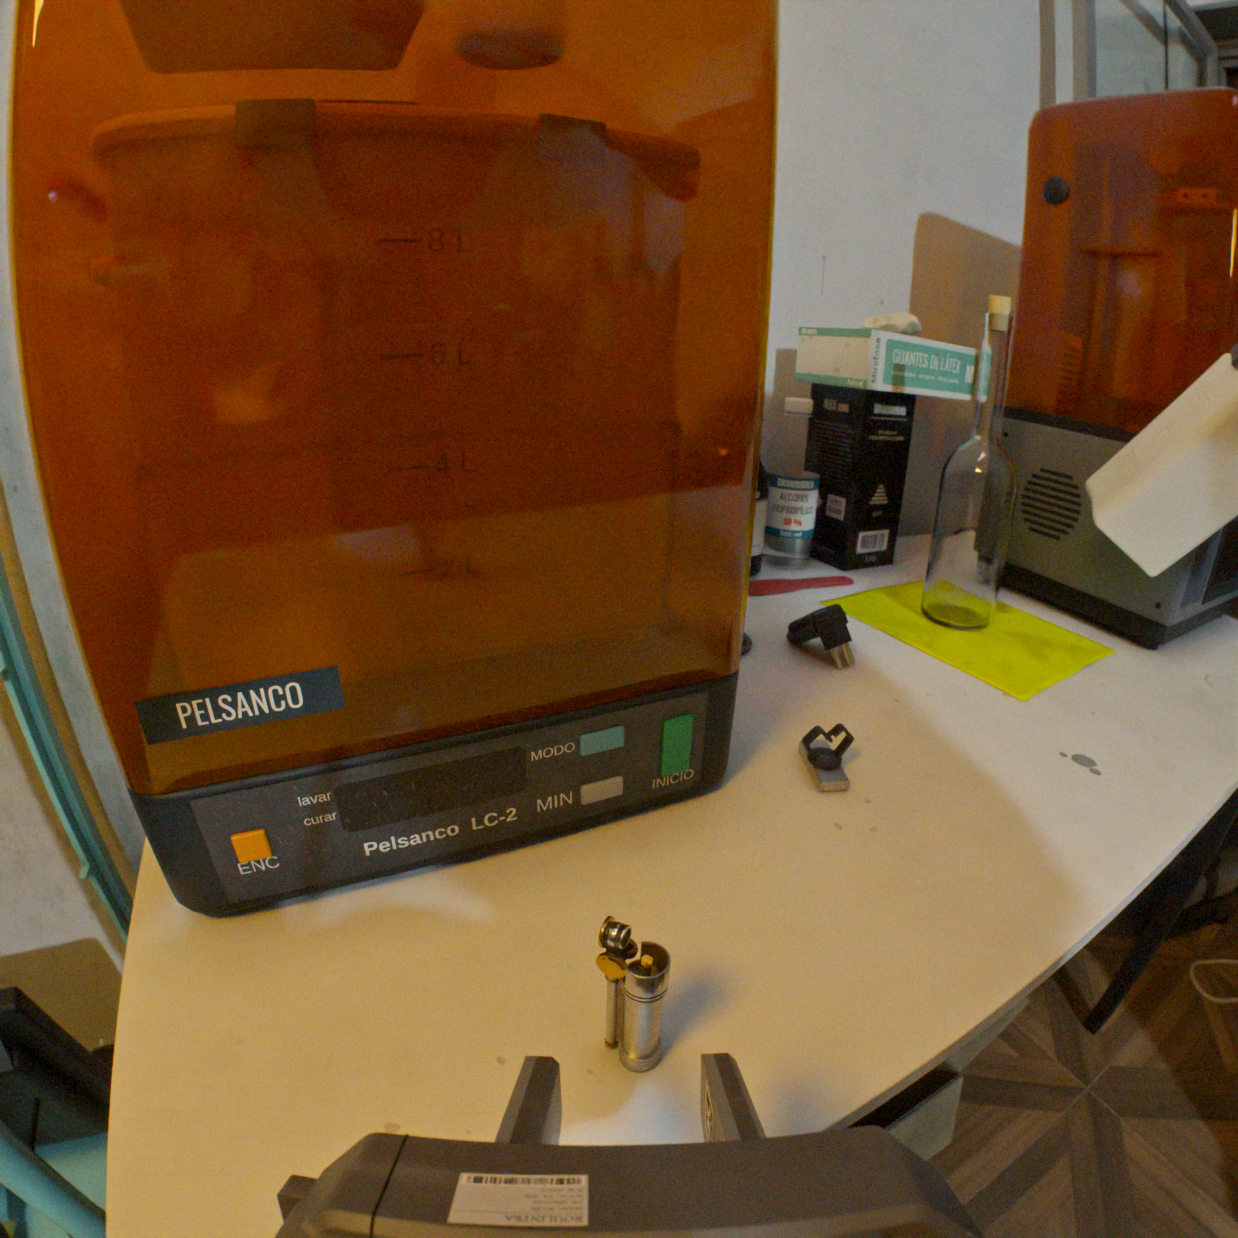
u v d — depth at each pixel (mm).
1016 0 712
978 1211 653
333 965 261
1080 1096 787
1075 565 657
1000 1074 849
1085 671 553
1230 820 678
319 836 279
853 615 658
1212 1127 675
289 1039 224
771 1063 227
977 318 939
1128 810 362
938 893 309
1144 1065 810
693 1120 206
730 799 384
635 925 294
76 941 671
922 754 428
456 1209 78
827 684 520
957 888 311
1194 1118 699
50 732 523
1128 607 605
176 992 234
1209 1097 724
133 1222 143
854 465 744
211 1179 165
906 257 832
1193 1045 821
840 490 773
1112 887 301
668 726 344
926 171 786
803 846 345
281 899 283
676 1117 207
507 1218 77
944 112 755
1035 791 386
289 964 258
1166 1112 723
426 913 295
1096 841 337
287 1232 76
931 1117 630
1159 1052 826
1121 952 1040
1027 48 761
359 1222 74
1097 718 472
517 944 281
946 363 720
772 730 455
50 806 604
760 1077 221
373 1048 226
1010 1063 864
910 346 682
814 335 721
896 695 505
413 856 307
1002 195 863
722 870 329
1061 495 656
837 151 718
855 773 408
